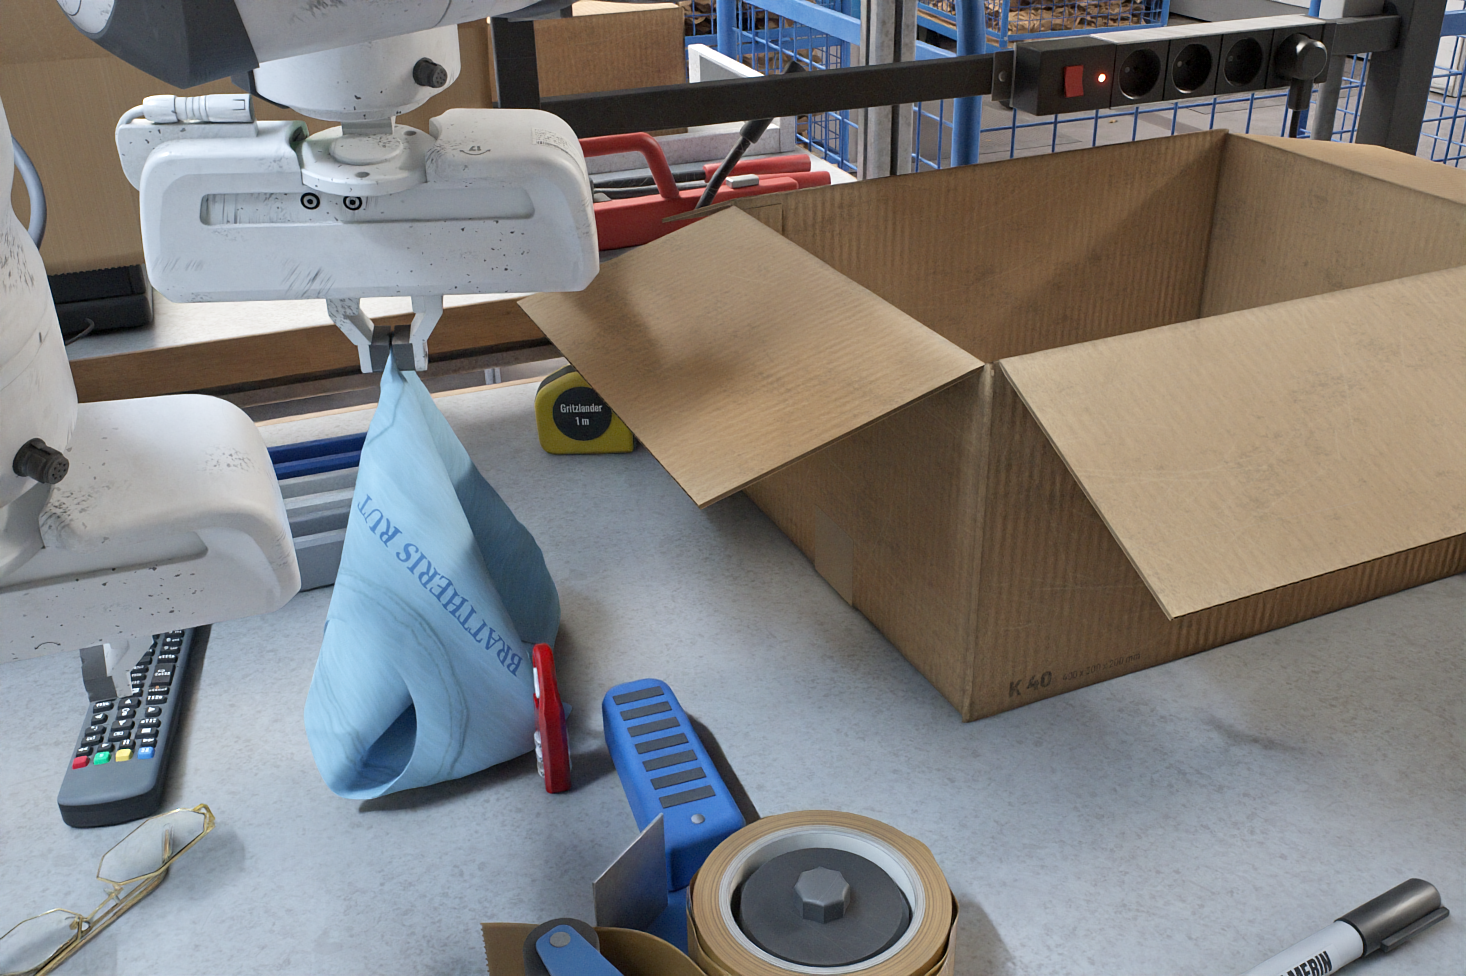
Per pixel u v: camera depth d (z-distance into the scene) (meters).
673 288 0.825
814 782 0.719
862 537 0.826
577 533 0.952
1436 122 5.390
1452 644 0.818
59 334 0.393
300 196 0.614
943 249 0.988
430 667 0.692
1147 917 0.632
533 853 0.676
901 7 1.237
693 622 0.852
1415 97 1.317
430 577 0.687
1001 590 0.725
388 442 0.681
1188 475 0.633
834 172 1.562
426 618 0.688
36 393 0.379
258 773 0.733
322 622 0.860
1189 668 0.801
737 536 0.945
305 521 0.902
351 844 0.684
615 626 0.850
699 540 0.941
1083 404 0.651
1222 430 0.655
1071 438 0.636
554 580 0.899
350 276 0.637
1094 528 0.734
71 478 0.431
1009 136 5.288
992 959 0.612
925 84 1.141
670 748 0.691
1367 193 0.940
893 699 0.780
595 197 1.341
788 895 0.580
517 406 1.139
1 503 0.386
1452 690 0.779
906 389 0.665
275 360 1.168
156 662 0.799
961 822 0.690
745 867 0.595
